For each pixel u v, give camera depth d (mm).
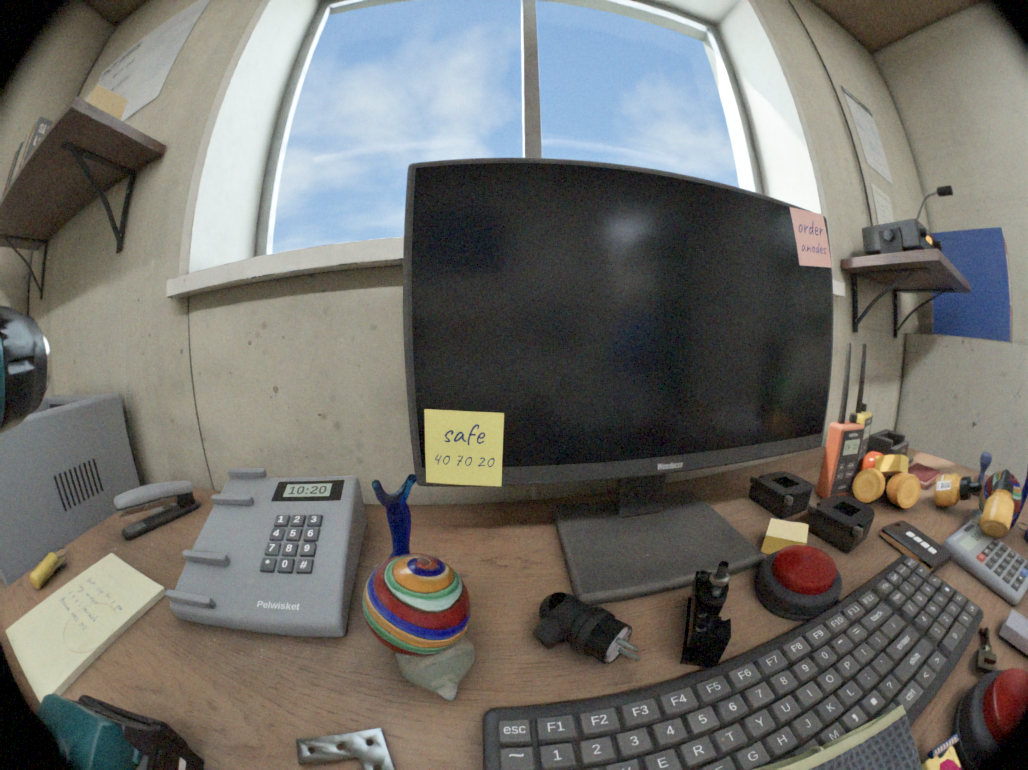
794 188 532
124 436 308
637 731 111
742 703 110
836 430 341
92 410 233
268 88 402
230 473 304
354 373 409
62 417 163
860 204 499
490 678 176
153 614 125
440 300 271
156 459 365
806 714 82
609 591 253
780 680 115
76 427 193
